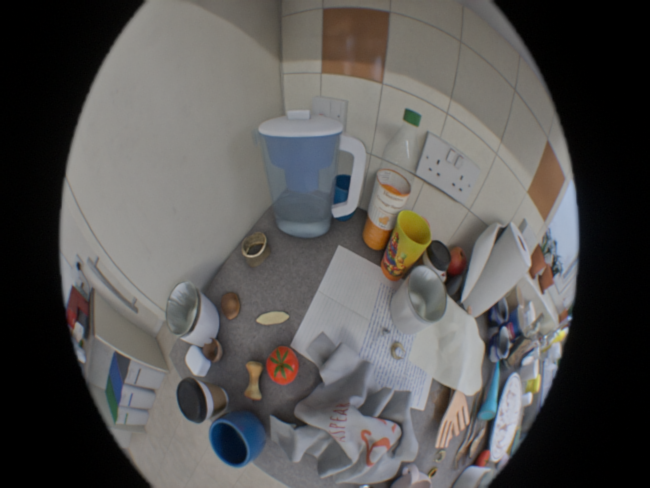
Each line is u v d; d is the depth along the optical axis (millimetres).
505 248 164
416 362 244
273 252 386
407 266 295
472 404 145
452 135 215
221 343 261
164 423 410
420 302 295
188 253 271
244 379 230
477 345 215
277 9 176
